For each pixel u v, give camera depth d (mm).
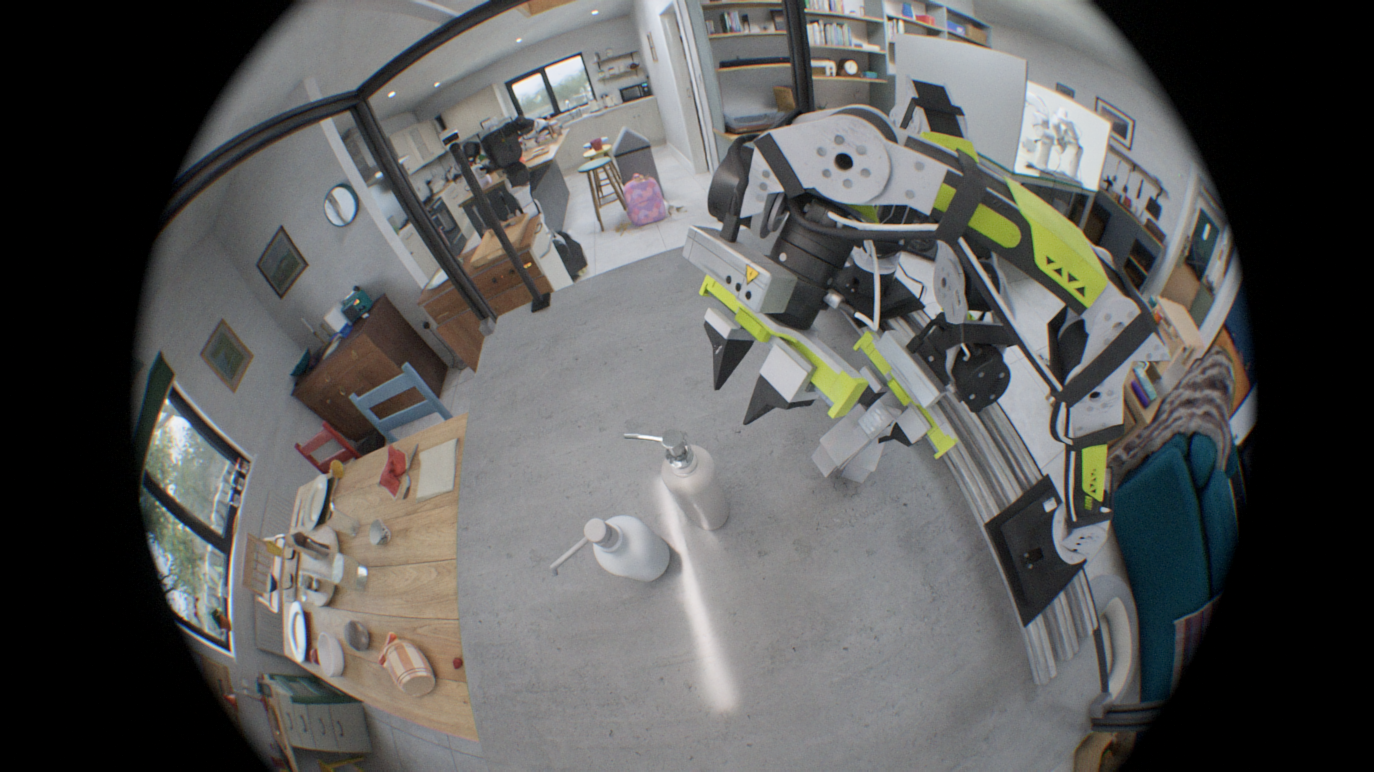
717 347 317
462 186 3979
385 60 920
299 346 1586
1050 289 121
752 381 631
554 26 2514
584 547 508
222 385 711
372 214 1280
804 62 541
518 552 517
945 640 317
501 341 868
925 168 131
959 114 224
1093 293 97
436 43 292
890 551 416
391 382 893
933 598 358
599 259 2716
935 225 146
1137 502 552
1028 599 273
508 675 389
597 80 3806
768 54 1784
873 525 444
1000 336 244
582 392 695
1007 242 125
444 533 683
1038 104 798
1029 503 352
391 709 389
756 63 1720
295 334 1495
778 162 176
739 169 187
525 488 589
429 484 772
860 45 1572
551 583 479
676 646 401
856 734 274
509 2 286
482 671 392
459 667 474
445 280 1479
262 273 969
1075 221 1928
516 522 551
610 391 682
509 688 375
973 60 835
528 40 2718
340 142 854
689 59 1892
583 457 605
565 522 538
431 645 513
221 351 693
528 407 703
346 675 424
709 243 213
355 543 699
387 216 2872
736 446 563
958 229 136
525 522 549
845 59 1707
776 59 1697
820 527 461
